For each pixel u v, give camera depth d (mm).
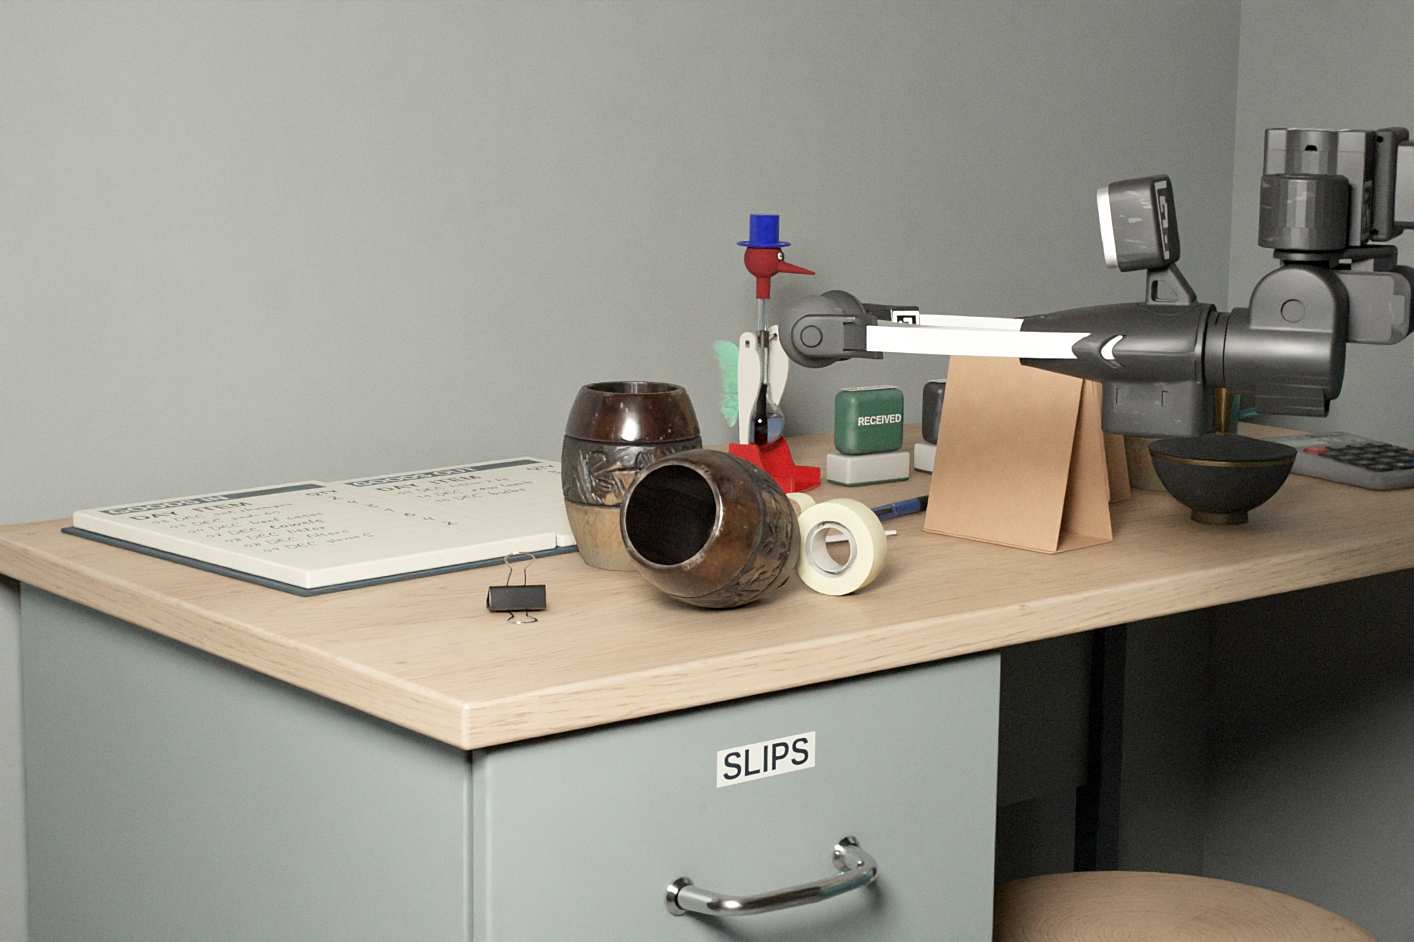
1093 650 2360
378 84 1864
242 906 1493
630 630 1419
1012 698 2300
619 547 1570
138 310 1766
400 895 1357
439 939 1331
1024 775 2324
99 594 1555
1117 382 1348
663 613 1463
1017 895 1850
